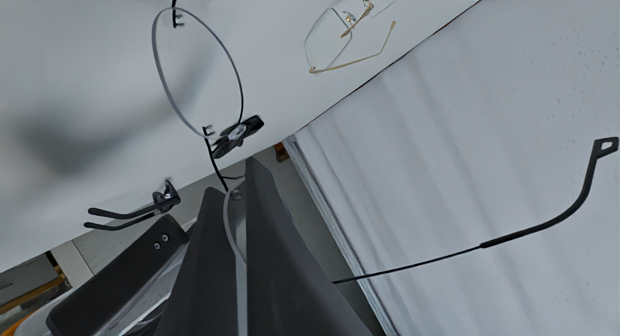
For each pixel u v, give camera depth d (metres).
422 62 0.514
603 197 0.413
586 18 0.344
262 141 0.699
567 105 0.398
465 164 0.543
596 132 0.388
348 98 0.703
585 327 0.513
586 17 0.343
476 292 0.674
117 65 0.128
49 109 0.133
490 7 0.408
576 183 0.427
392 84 0.587
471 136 0.508
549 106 0.410
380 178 0.743
